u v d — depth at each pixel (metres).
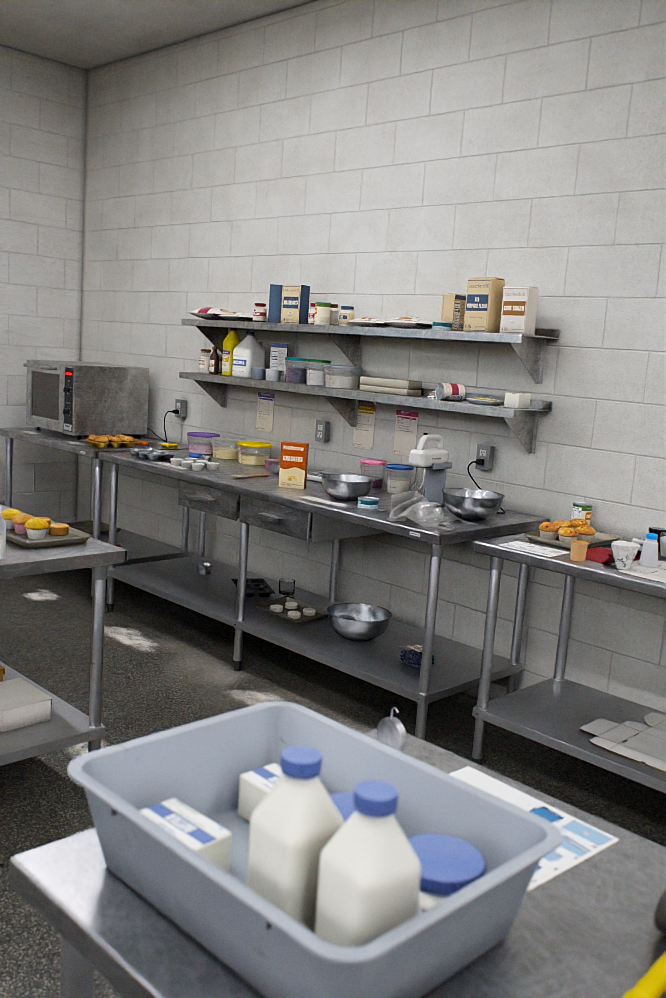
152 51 5.773
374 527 3.668
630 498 3.702
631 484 3.695
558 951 1.060
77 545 3.027
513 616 4.136
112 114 6.132
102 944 1.019
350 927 0.902
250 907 0.889
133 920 1.061
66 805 3.070
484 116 4.073
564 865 1.242
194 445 5.328
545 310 3.920
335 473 4.615
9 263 6.150
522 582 3.986
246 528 4.326
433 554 3.518
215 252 5.461
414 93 4.339
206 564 5.274
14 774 3.257
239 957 0.963
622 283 3.667
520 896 1.052
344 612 4.380
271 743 1.376
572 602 3.836
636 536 3.694
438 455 4.008
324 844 0.980
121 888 1.121
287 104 4.948
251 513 4.232
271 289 4.846
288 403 5.096
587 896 1.174
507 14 3.957
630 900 1.172
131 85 5.957
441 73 4.222
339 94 4.677
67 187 6.349
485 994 0.979
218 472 4.646
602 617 3.824
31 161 6.143
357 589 4.814
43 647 4.574
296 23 4.861
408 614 4.576
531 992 0.987
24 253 6.211
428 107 4.286
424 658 3.588
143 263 5.991
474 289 3.949
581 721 3.447
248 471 4.759
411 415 4.476
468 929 0.982
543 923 1.111
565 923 1.114
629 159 3.613
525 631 4.096
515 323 3.817
